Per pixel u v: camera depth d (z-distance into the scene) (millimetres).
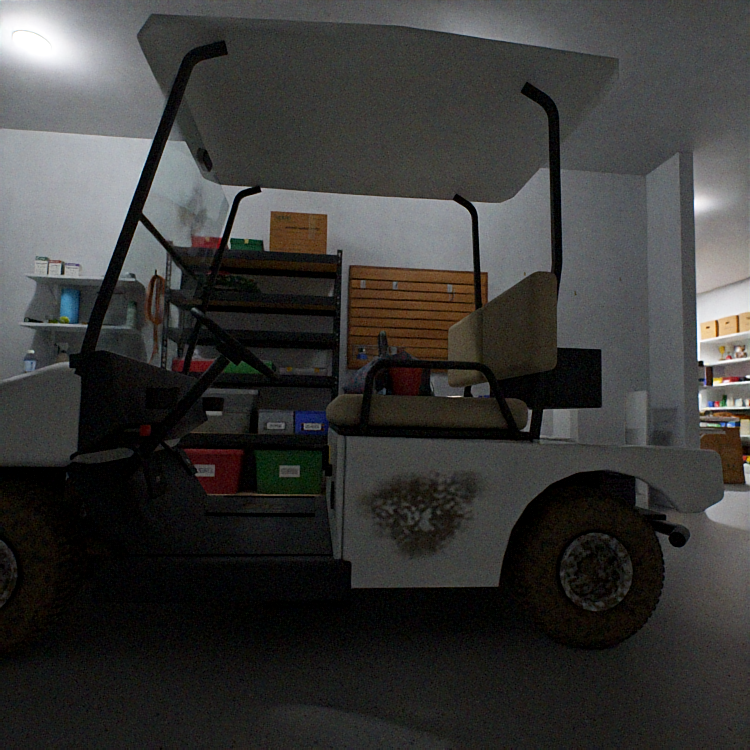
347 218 4419
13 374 4058
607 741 1111
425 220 4488
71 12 2948
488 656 1497
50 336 4106
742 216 5607
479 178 2445
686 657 1520
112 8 2911
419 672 1394
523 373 1731
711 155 4353
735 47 3103
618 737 1126
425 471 1478
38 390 1396
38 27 3069
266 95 1847
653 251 4592
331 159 2297
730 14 2855
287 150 2228
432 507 1473
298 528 1815
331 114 1954
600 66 1670
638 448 1548
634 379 4575
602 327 4580
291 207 4377
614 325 4593
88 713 1170
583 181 4663
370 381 1477
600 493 1588
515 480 1502
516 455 1508
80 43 3195
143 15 2958
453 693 1291
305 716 1178
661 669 1442
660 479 1547
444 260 4479
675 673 1421
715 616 1850
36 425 1390
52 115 3983
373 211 4447
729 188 4951
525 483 1505
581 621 1529
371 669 1404
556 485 2117
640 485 4178
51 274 3992
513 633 1663
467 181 2480
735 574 2378
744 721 1198
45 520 1418
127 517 1550
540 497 1665
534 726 1159
